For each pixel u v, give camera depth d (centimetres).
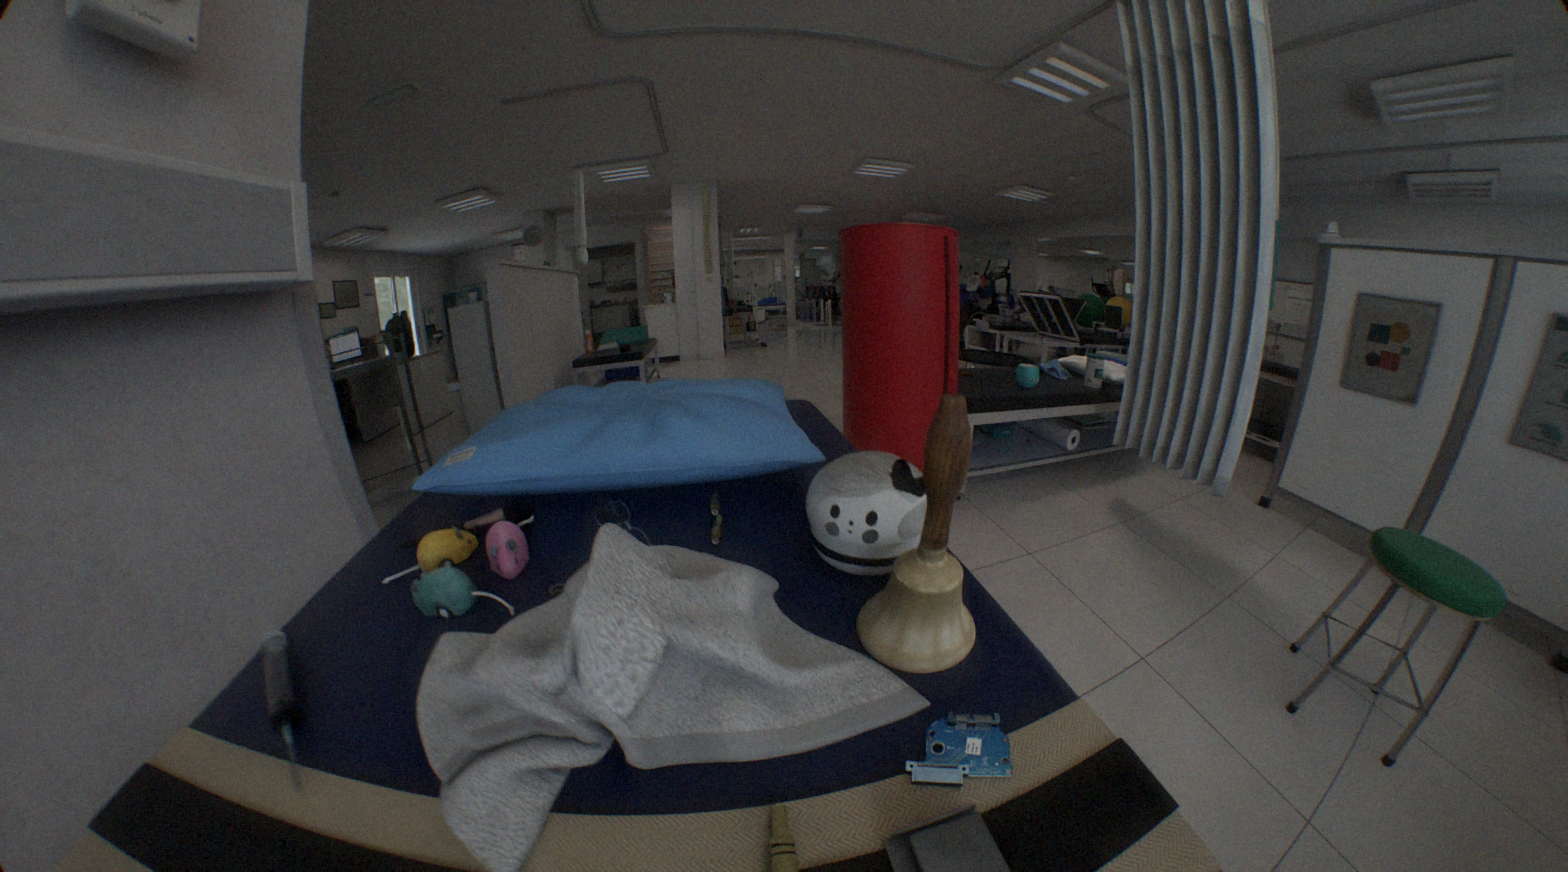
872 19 147.2
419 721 15.6
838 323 1009.6
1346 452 87.1
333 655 18.3
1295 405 112.2
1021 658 21.8
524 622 20.9
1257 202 73.2
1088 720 16.0
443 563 30.1
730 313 647.6
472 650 21.4
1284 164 151.5
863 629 25.3
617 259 1024.9
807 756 17.5
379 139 162.3
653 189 496.7
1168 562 114.9
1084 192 404.0
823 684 21.2
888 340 135.8
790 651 24.0
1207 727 54.9
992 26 136.2
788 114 284.9
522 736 14.8
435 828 10.5
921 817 13.3
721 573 24.7
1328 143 101.8
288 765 9.7
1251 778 39.3
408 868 8.2
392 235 374.6
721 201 621.4
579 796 14.4
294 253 22.7
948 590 22.1
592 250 1001.5
